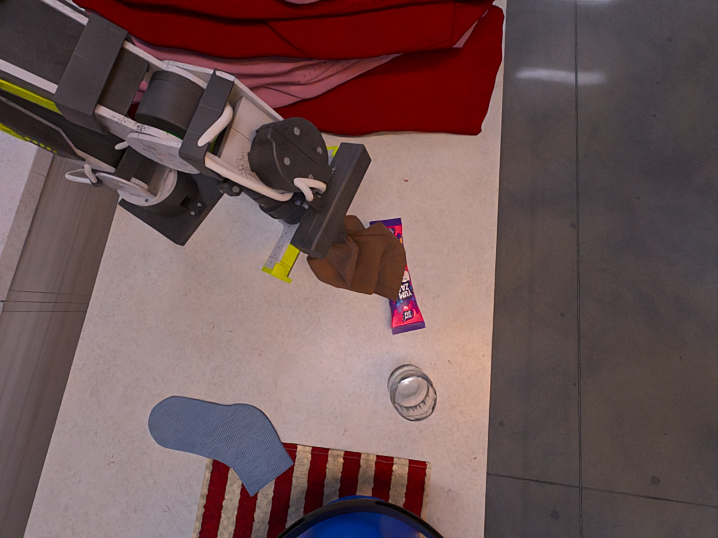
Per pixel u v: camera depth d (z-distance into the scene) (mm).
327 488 458
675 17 1566
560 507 1162
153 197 446
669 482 1177
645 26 1556
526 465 1188
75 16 200
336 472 461
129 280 519
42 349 501
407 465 463
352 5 384
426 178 552
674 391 1237
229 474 461
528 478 1180
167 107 225
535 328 1283
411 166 557
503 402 1230
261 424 474
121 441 474
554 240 1352
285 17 392
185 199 529
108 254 528
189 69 231
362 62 473
